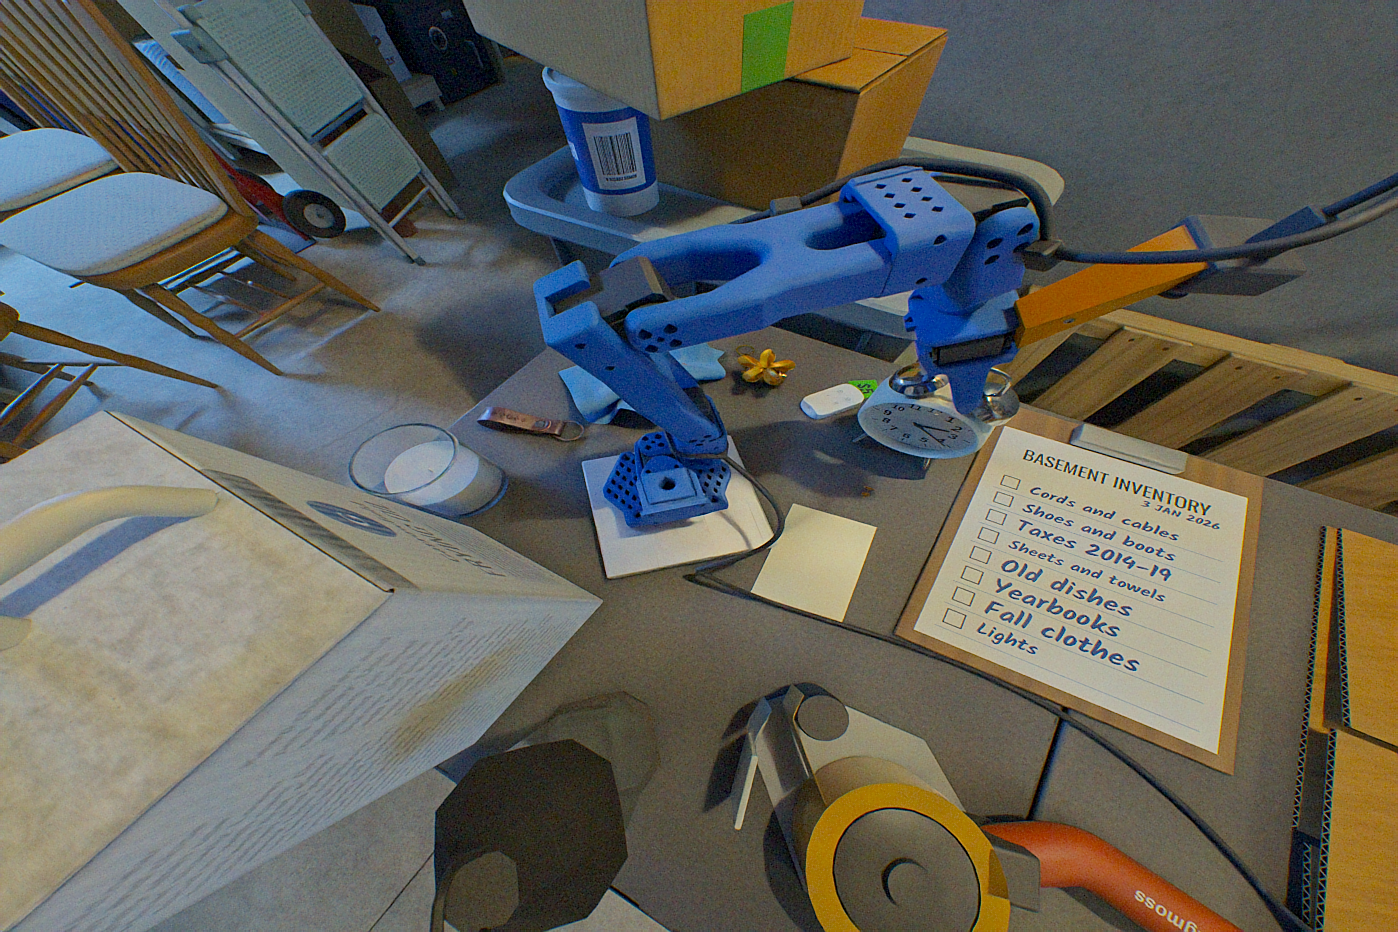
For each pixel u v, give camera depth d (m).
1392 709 0.289
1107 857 0.239
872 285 0.168
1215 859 0.266
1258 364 0.575
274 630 0.114
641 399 0.212
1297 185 0.478
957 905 0.222
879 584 0.354
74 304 1.580
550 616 0.257
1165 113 0.472
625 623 0.344
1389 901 0.243
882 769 0.271
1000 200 0.154
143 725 0.104
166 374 1.250
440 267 1.627
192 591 0.120
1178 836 0.272
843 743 0.299
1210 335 0.620
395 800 0.832
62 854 0.093
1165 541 0.360
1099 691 0.308
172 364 1.418
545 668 0.330
